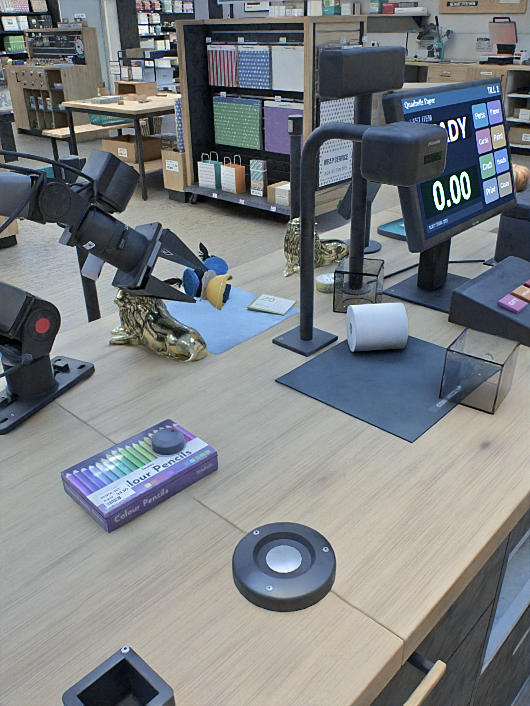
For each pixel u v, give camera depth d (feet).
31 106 28.022
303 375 3.024
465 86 3.467
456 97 3.402
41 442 2.602
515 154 22.682
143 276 2.970
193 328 3.241
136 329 3.288
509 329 3.280
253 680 1.644
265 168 15.440
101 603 1.874
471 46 24.164
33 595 1.903
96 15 36.816
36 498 2.295
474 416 2.704
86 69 25.818
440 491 2.285
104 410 2.807
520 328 3.235
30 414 2.766
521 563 3.658
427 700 2.427
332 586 1.915
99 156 2.803
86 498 2.168
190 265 3.184
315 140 2.790
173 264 13.147
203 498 2.280
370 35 26.908
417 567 1.972
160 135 19.898
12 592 1.914
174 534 2.123
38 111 27.695
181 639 1.759
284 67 14.394
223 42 15.661
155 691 1.462
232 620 1.813
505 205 3.851
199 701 1.594
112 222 2.867
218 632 1.777
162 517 2.197
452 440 2.556
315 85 13.418
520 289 3.468
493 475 2.356
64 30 25.970
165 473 2.267
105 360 3.218
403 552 2.029
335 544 2.068
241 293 3.949
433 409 2.738
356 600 1.866
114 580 1.951
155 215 16.455
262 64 14.798
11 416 2.717
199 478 2.364
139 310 3.247
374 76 3.333
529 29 22.561
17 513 2.226
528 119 22.128
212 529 2.141
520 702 4.636
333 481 2.349
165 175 17.515
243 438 2.600
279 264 4.401
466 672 2.793
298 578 1.864
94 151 2.837
